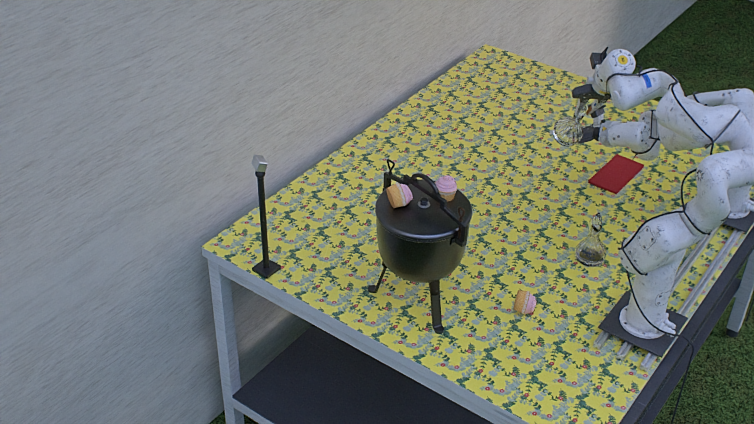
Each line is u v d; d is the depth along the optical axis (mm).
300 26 2951
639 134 2778
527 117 3439
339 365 3285
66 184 2416
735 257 2833
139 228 2698
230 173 2941
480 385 2408
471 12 3811
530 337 2547
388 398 3170
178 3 2496
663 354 2471
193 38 2590
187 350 3104
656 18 5713
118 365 2848
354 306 2633
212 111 2765
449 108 3480
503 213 2981
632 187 3104
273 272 2729
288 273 2738
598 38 5057
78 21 2256
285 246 2835
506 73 3695
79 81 2326
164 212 2759
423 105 3494
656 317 2492
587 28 4878
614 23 5168
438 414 3118
